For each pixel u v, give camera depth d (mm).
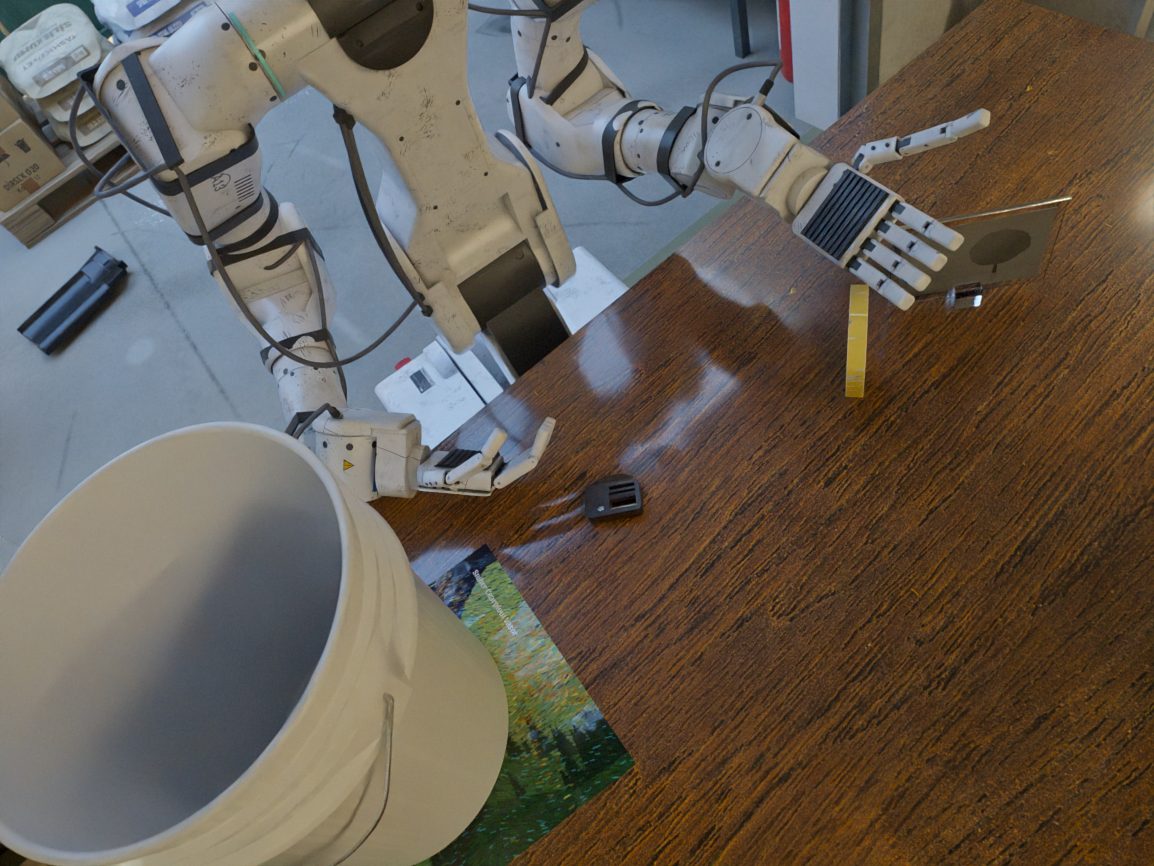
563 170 1056
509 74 2684
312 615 834
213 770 726
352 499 563
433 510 950
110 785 595
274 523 708
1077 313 859
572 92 1028
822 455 852
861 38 1873
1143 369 805
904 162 1044
